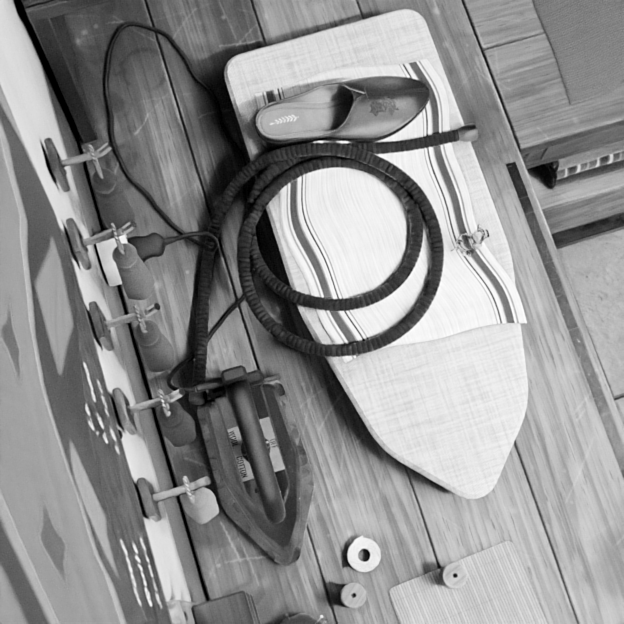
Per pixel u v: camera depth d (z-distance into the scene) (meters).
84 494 0.445
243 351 1.628
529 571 1.556
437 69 1.658
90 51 1.740
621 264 2.563
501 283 1.579
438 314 1.567
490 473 1.517
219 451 1.545
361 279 1.579
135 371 1.522
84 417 0.491
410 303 1.571
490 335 1.563
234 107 1.646
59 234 0.503
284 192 1.609
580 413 1.610
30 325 0.413
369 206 1.605
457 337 1.561
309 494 1.563
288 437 1.551
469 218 1.601
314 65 1.658
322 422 1.604
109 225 1.334
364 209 1.604
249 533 1.549
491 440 1.527
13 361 0.352
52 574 0.327
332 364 1.554
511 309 1.570
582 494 1.582
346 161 1.603
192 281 1.652
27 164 0.461
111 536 0.474
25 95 1.137
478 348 1.558
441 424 1.532
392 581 1.552
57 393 0.451
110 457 0.792
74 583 0.349
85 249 1.155
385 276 1.581
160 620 0.797
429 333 1.561
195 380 1.578
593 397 1.615
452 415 1.535
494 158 1.702
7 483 0.307
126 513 0.787
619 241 2.576
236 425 1.538
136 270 1.238
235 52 1.741
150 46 1.742
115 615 0.384
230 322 1.638
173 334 1.633
